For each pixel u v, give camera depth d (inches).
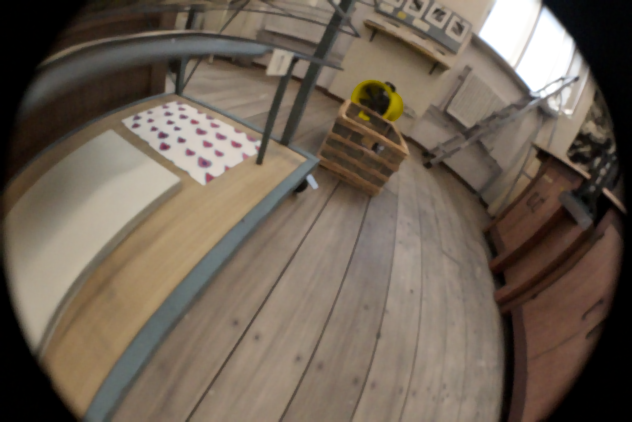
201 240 10.67
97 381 2.61
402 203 34.79
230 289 14.28
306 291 16.79
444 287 23.89
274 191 15.67
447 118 65.45
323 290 17.46
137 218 9.09
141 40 3.72
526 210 31.70
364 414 10.09
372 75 64.12
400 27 46.78
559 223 18.64
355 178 30.65
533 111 40.09
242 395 9.07
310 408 9.76
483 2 21.07
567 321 7.94
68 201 6.17
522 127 47.81
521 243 27.19
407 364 14.41
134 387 5.68
